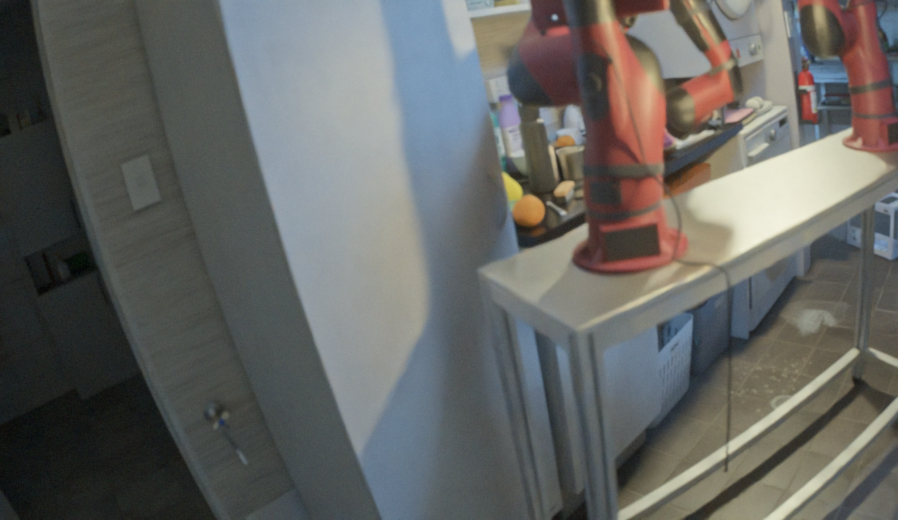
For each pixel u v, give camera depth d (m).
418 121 1.105
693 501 1.544
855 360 1.705
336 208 1.016
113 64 1.213
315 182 0.985
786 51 2.265
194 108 1.083
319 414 1.159
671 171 1.635
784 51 2.273
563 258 1.066
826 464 1.473
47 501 2.112
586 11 0.865
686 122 1.221
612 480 0.913
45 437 2.701
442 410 1.221
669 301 0.868
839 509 1.295
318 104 0.971
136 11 1.221
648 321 0.861
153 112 1.298
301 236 0.979
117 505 2.056
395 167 1.084
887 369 1.605
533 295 0.948
